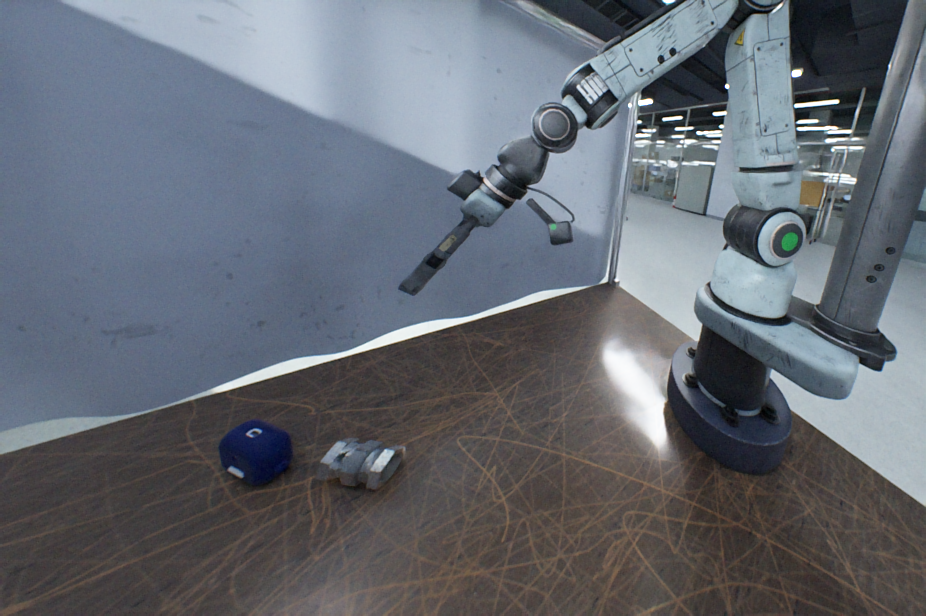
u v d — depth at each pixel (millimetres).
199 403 284
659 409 348
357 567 190
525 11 423
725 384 313
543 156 238
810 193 4862
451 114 407
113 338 252
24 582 167
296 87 297
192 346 285
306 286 341
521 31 452
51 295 235
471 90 414
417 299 443
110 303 247
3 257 222
